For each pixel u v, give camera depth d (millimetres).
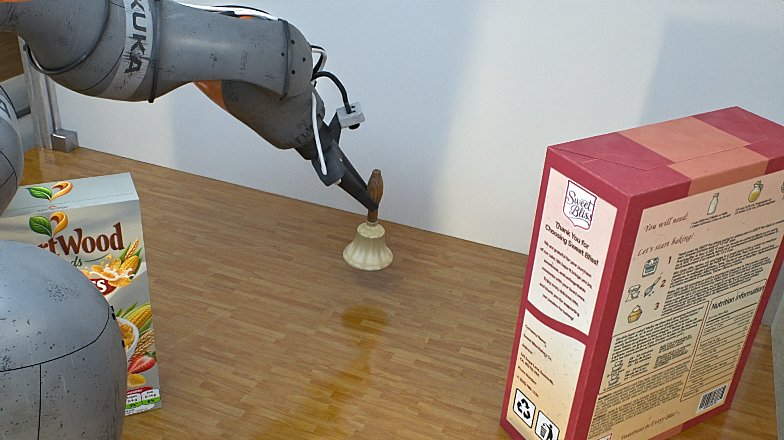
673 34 1195
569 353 911
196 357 1158
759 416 1119
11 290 534
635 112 1268
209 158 1622
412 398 1110
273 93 1019
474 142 1393
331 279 1351
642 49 1221
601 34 1233
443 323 1263
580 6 1225
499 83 1328
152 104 1612
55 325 541
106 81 901
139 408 1050
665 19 1190
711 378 1053
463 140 1399
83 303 571
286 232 1476
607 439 984
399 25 1345
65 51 853
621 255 817
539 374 970
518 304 1320
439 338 1229
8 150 673
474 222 1466
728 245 917
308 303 1288
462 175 1431
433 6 1309
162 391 1093
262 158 1574
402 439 1041
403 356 1187
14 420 526
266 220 1510
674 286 898
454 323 1265
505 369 1175
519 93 1323
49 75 904
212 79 966
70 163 1666
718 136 921
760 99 1192
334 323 1247
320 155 1100
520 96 1325
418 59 1361
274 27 1008
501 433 1061
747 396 1154
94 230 903
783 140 923
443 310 1293
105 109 1663
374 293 1323
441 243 1474
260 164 1583
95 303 585
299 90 1043
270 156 1565
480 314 1290
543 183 888
